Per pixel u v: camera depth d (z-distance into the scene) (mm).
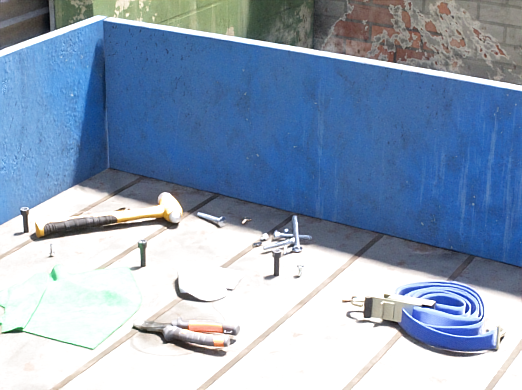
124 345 1961
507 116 2146
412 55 4445
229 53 2418
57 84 2484
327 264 2251
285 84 2374
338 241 2347
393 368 1899
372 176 2343
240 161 2500
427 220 2312
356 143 2336
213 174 2550
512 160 2172
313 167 2409
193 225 2414
